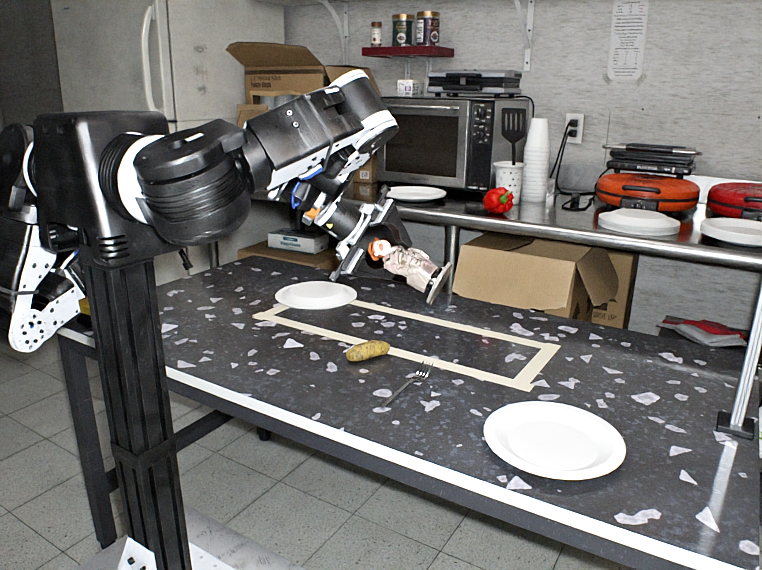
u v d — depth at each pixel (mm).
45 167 651
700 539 755
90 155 608
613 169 2256
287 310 1548
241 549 1055
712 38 2016
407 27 2488
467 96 2475
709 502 827
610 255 2054
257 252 2521
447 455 940
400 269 929
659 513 806
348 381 1176
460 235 2745
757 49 1953
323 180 797
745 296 2179
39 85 4206
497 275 1825
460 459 930
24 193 726
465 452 948
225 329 1420
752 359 969
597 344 1361
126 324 725
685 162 1930
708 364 1262
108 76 2520
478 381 1183
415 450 952
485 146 2086
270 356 1281
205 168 571
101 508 1617
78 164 612
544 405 1055
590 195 2233
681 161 1936
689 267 2259
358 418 1044
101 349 745
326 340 1367
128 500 825
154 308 746
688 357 1296
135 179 607
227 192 591
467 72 2167
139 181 577
